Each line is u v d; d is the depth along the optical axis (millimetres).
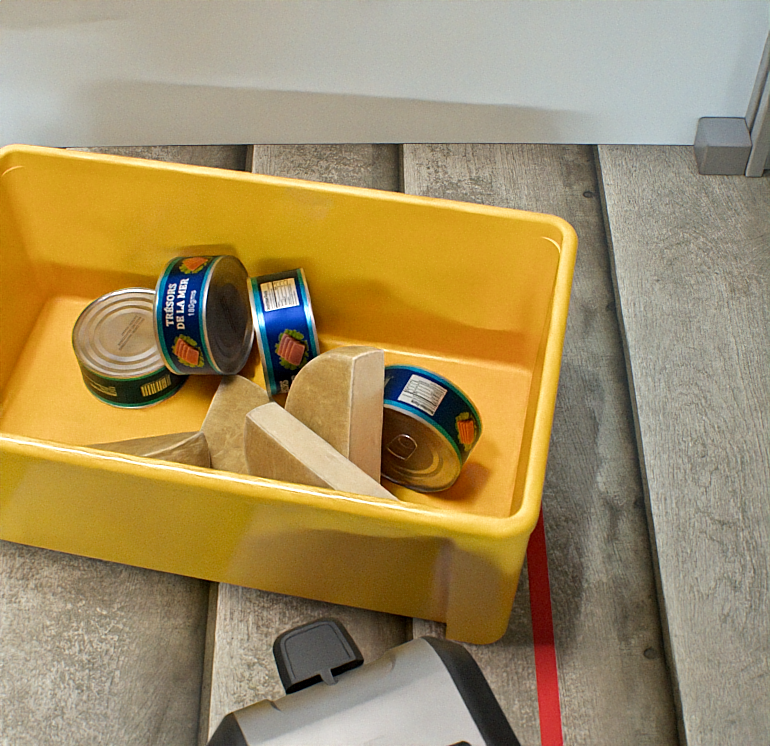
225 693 796
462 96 1057
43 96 1055
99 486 758
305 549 771
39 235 940
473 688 612
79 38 1006
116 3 979
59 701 793
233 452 870
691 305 988
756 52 1015
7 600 836
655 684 797
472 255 868
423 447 842
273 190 858
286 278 871
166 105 1065
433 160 1088
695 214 1048
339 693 615
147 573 849
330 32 1004
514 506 811
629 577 844
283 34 1005
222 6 983
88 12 986
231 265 901
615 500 881
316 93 1055
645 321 978
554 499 882
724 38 1004
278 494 707
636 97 1056
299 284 864
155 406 929
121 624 826
